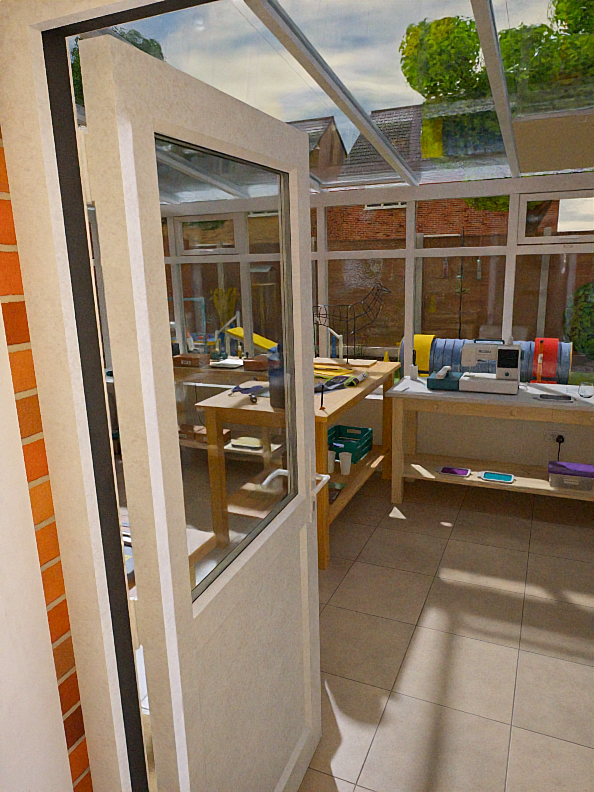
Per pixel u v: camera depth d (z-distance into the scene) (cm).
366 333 943.8
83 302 92.5
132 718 111.7
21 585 93.1
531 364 674.2
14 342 88.7
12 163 84.6
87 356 94.1
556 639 256.1
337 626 269.5
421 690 228.7
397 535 354.4
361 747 203.2
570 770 191.8
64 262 86.9
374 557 329.6
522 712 216.4
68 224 88.5
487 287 871.9
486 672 237.4
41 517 95.9
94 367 95.7
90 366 94.9
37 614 96.6
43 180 82.9
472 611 277.7
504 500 399.1
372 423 453.8
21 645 94.0
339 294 970.5
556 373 664.7
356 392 339.9
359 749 202.4
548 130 303.1
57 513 98.1
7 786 93.4
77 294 91.2
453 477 385.0
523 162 357.8
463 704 221.0
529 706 219.1
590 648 249.7
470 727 210.3
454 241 876.3
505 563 319.2
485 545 339.2
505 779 189.3
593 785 186.2
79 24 81.0
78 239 90.6
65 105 86.4
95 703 105.7
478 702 221.8
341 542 347.8
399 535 354.3
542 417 347.7
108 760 108.1
